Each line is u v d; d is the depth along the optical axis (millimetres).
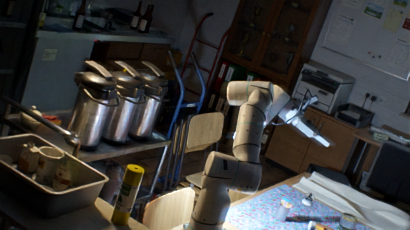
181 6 6978
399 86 6023
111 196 3023
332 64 6341
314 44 6370
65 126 2980
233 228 2750
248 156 2295
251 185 2251
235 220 2836
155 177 3298
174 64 3755
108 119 2920
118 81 2871
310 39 6212
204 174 2244
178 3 6902
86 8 5557
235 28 6495
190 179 3716
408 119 6003
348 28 6220
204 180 2264
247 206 3042
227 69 6646
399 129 6052
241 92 2496
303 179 3598
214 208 2267
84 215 2160
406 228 3436
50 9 5148
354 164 6191
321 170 4970
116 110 2903
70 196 2084
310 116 5981
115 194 3167
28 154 2305
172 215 2768
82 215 2155
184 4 7013
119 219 2162
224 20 6924
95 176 2271
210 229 2292
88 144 2771
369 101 6179
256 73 6635
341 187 3647
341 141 5845
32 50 4432
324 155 5938
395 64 6015
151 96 3038
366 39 6139
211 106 6714
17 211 2036
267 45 6320
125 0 6094
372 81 6150
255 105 2412
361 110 6081
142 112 3091
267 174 5953
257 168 2271
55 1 5135
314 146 5982
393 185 4852
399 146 4808
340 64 6300
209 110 6731
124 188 2135
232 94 2508
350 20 6204
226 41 6551
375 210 3552
